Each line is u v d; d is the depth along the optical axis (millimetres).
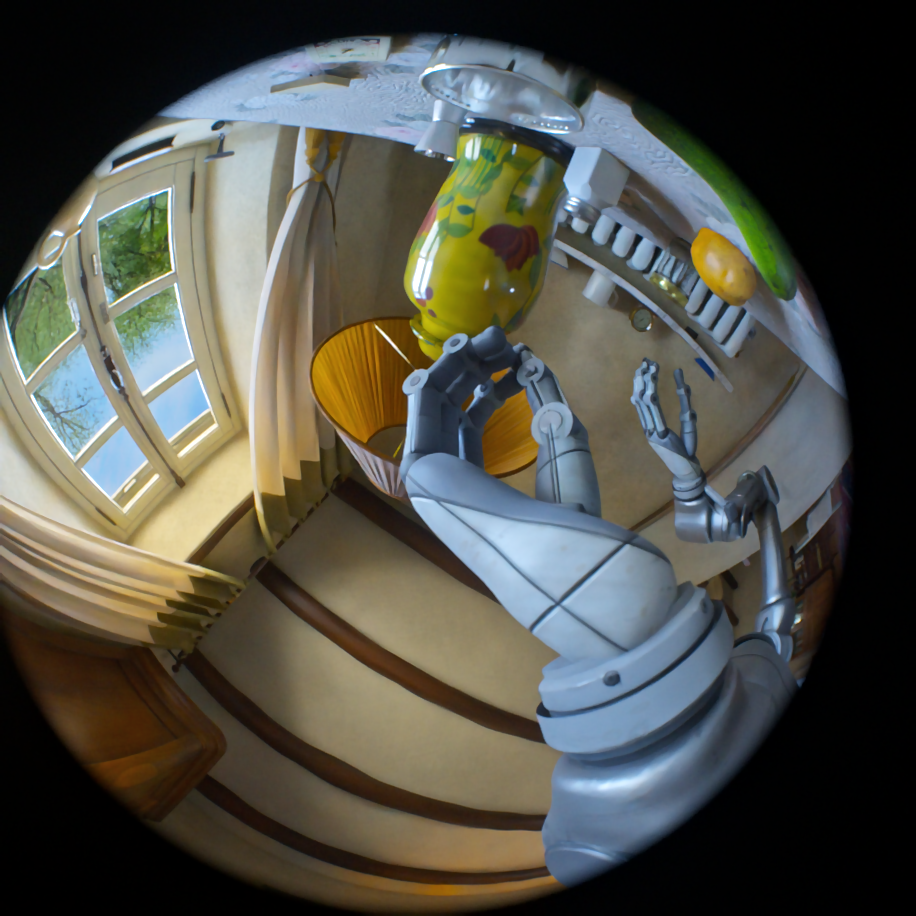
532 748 1167
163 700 483
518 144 119
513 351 139
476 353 130
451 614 1714
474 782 989
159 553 828
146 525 852
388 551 1881
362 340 585
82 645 271
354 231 699
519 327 339
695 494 255
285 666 1290
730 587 2435
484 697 1402
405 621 1631
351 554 1809
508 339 918
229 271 579
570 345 798
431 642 1580
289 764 889
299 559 1702
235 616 1370
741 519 182
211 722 573
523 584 59
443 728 1242
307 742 1026
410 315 1060
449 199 214
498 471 511
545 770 1033
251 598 1469
